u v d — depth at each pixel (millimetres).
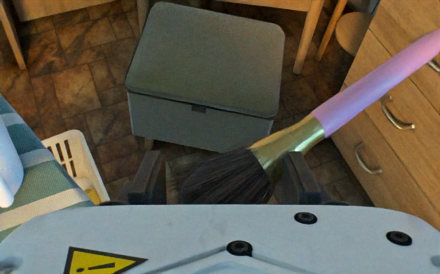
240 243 84
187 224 92
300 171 153
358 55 1247
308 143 181
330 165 1518
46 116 1503
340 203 136
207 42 1247
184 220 94
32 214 377
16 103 1519
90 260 80
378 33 1147
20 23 1723
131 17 1807
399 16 1064
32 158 406
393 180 1261
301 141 179
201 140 1327
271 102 1165
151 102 1220
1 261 82
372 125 1278
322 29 1891
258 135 1262
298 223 93
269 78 1203
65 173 403
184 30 1263
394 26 1088
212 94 1161
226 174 165
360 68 1255
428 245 88
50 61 1636
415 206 1206
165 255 81
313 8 1509
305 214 96
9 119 426
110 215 96
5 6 1507
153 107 1237
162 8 1308
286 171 164
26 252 84
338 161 1530
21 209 378
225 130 1268
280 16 1908
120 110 1549
